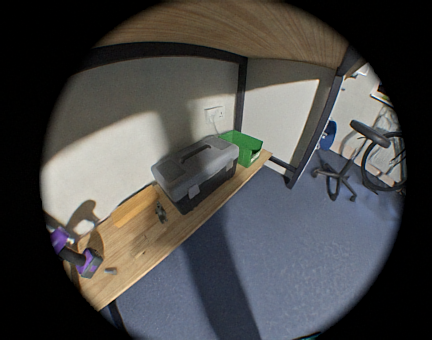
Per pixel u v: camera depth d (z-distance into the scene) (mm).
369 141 822
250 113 776
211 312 314
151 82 344
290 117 605
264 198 738
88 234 325
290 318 271
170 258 469
